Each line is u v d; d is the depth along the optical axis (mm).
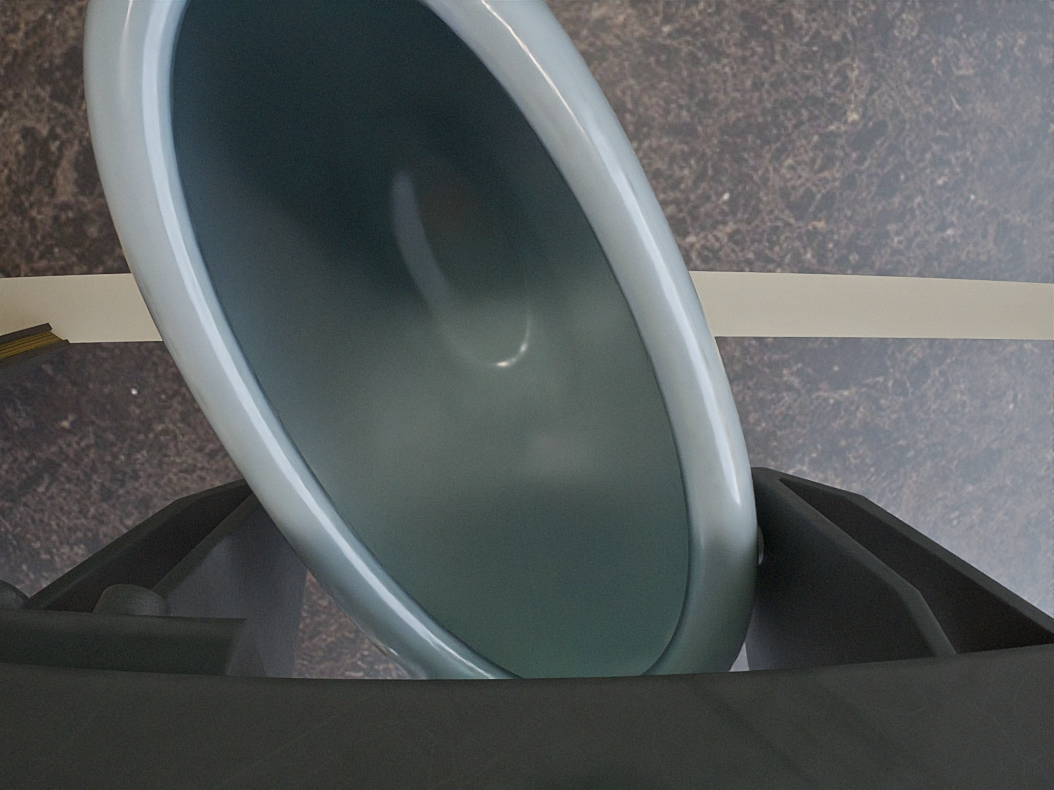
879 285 277
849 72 254
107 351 253
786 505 81
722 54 248
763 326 277
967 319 285
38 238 239
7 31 219
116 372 256
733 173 260
